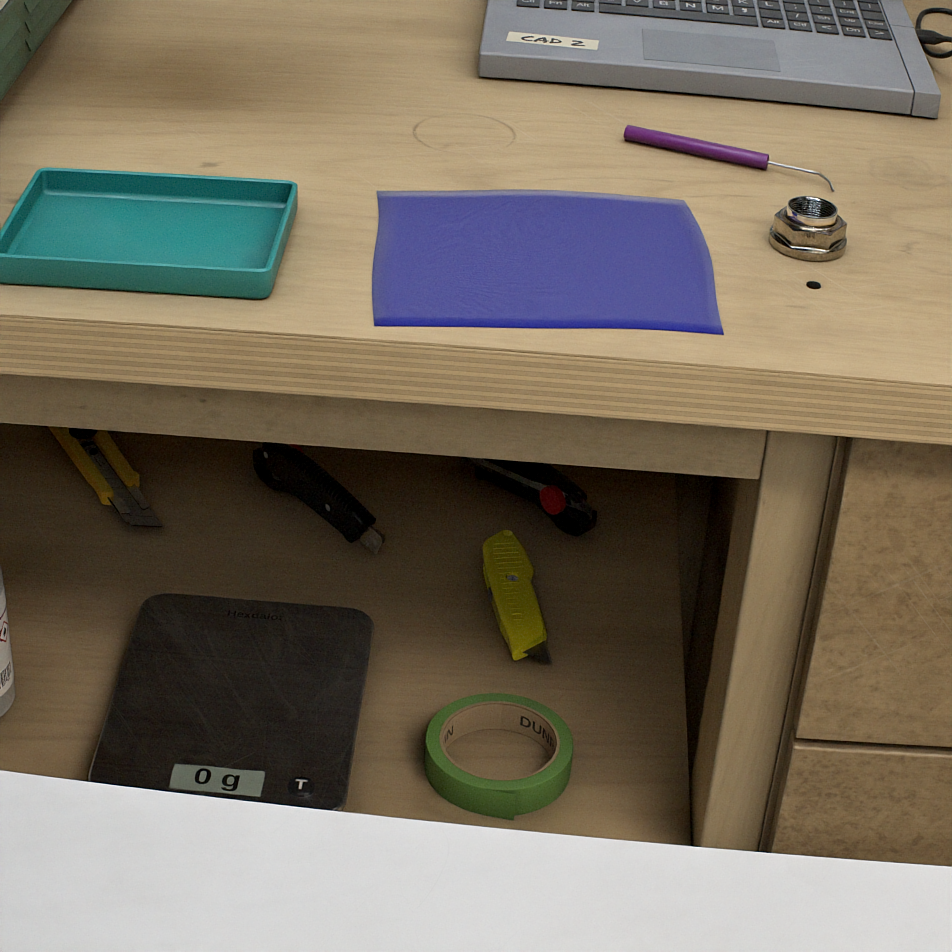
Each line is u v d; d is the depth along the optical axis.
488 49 1.256
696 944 0.835
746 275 1.054
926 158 1.207
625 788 1.301
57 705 1.333
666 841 1.260
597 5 1.341
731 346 0.988
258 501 1.553
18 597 1.430
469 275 1.032
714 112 1.243
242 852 0.866
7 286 0.998
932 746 1.153
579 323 0.996
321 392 0.990
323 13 1.353
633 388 0.981
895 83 1.258
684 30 1.310
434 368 0.980
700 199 1.131
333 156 1.150
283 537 1.514
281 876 0.855
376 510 1.552
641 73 1.254
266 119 1.191
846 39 1.321
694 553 1.719
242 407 1.059
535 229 1.082
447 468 1.608
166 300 0.993
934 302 1.044
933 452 1.028
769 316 1.017
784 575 1.102
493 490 1.586
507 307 1.006
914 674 1.112
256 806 0.891
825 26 1.334
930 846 1.188
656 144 1.184
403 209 1.094
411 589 1.469
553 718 1.319
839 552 1.067
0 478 1.557
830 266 1.070
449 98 1.234
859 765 1.153
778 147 1.203
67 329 0.976
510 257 1.052
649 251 1.069
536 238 1.073
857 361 0.984
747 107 1.254
